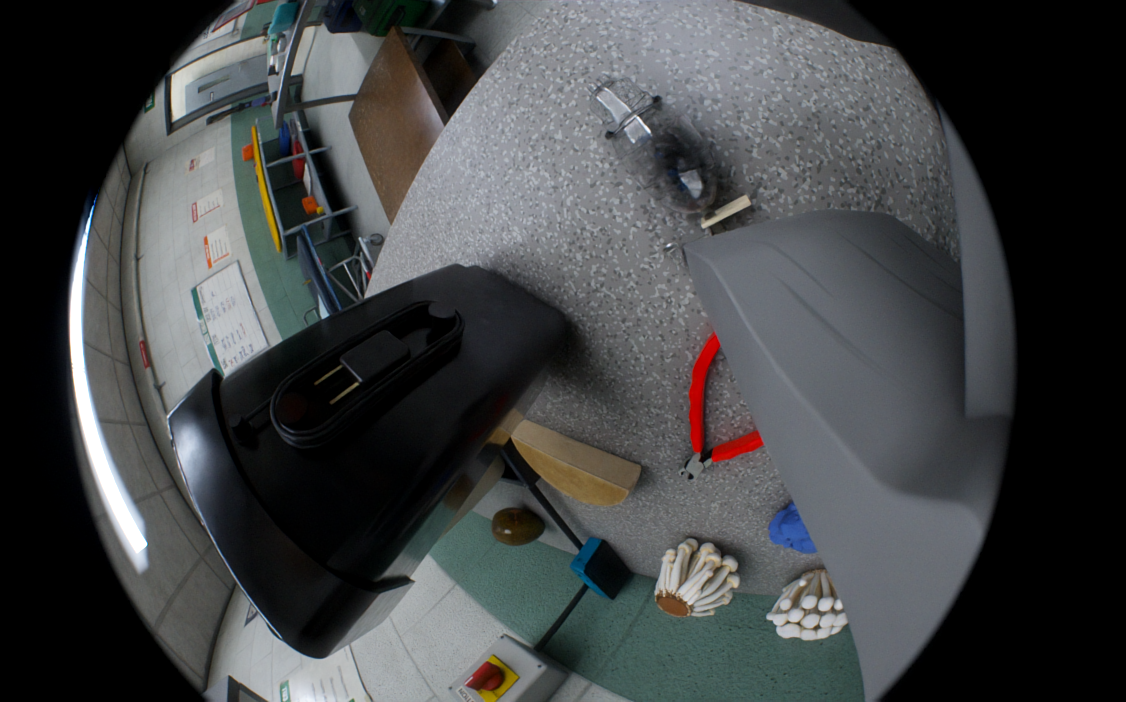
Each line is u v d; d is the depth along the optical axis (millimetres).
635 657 256
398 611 517
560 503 390
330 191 2272
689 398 167
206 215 1235
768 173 86
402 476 89
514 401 142
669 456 217
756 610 222
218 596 595
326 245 2248
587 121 122
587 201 152
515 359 149
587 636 327
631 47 81
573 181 149
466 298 173
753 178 93
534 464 305
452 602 508
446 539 763
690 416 172
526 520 457
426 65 795
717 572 213
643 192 130
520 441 293
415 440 101
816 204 78
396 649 390
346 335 122
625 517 309
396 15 462
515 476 358
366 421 98
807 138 63
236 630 392
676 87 86
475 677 227
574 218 163
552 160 148
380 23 516
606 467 247
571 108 121
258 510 54
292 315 1980
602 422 245
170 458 874
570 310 204
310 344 110
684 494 229
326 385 100
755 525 192
